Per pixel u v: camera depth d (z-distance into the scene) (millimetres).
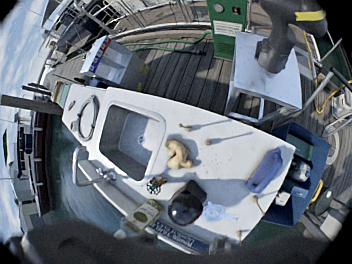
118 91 559
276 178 262
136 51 1736
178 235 342
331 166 412
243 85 434
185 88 1337
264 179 225
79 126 866
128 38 1705
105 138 627
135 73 1352
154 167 445
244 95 1060
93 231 57
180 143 381
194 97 1289
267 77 382
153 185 354
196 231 353
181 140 410
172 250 55
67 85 1479
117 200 436
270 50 276
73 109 966
